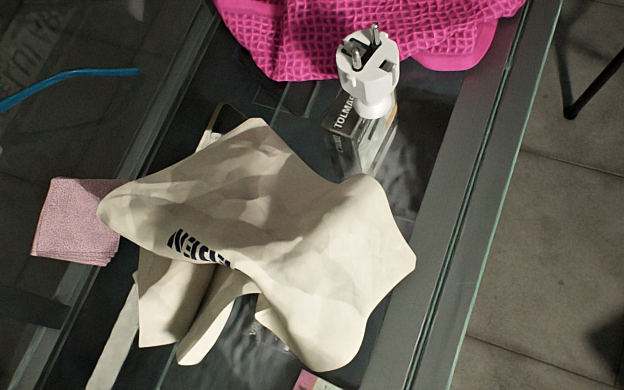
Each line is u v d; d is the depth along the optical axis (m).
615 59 1.148
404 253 0.351
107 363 0.827
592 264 1.246
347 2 0.398
